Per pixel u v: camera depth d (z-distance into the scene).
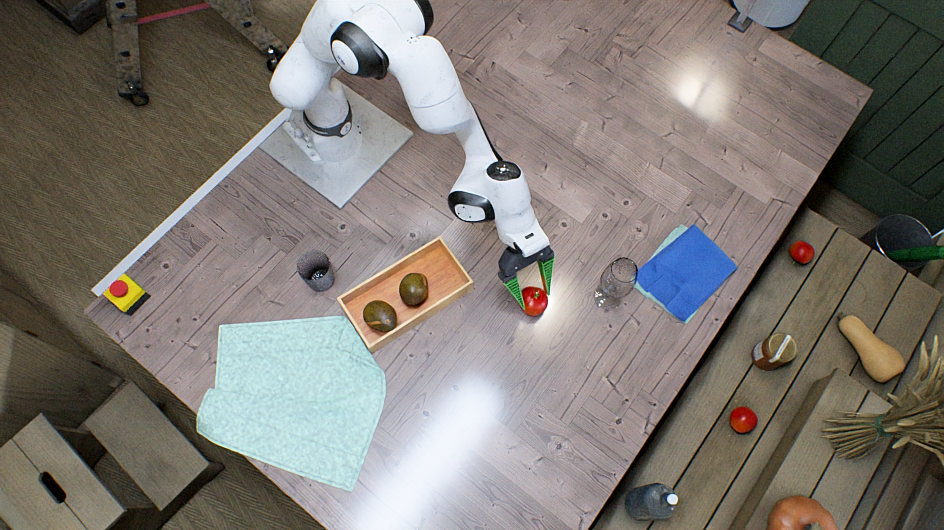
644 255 1.750
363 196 1.787
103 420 2.150
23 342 1.876
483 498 1.510
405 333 1.649
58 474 1.863
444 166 1.830
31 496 1.839
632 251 1.753
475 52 1.980
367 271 1.707
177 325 1.636
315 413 1.554
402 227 1.757
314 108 1.588
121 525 1.952
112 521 1.823
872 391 1.820
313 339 1.631
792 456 1.745
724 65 1.994
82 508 1.832
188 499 2.289
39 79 2.915
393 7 1.226
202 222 1.742
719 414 1.915
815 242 2.131
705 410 1.916
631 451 1.560
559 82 1.949
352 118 1.762
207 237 1.727
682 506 1.815
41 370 2.013
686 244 1.731
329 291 1.683
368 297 1.671
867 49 2.266
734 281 1.731
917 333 2.026
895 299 2.066
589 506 1.511
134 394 2.185
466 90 1.927
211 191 1.777
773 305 2.044
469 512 1.497
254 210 1.761
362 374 1.602
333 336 1.635
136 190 2.726
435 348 1.637
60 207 2.686
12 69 2.930
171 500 2.068
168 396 2.418
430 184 1.808
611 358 1.643
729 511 1.814
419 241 1.743
